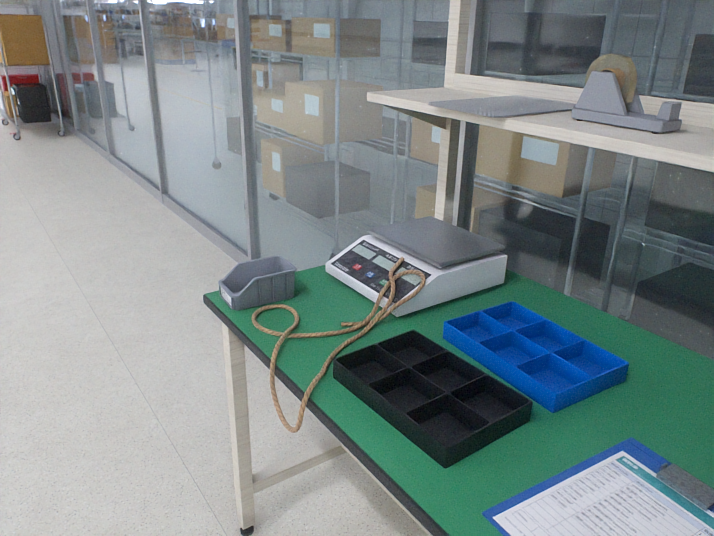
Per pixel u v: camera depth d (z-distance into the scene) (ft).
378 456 2.970
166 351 8.504
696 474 2.899
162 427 6.944
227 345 4.722
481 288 4.711
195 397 7.500
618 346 4.029
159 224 13.602
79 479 6.147
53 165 18.568
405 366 3.525
